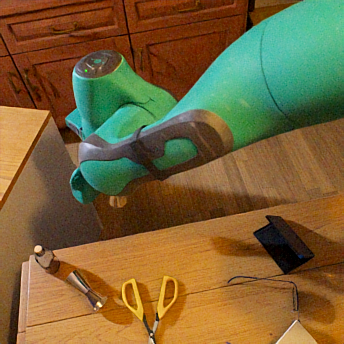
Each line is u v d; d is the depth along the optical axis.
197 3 1.482
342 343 0.718
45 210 1.193
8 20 1.415
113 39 1.557
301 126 0.339
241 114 0.340
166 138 0.380
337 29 0.263
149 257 0.859
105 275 0.842
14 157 1.038
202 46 1.663
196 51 1.679
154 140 0.391
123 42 1.576
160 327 0.764
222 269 0.828
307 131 2.022
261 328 0.747
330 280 0.793
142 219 1.776
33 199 1.111
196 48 1.666
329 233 0.858
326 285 0.787
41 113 1.139
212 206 1.787
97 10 1.453
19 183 1.027
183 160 0.391
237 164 1.927
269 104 0.322
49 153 1.173
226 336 0.743
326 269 0.808
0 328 1.022
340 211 0.890
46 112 1.139
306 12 0.286
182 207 1.797
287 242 0.787
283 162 1.910
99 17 1.470
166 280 0.808
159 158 0.404
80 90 0.523
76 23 1.468
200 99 0.353
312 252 0.834
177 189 1.863
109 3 1.431
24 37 1.484
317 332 0.734
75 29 1.453
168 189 1.868
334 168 1.861
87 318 0.787
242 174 1.886
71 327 0.779
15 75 1.611
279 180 1.845
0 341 1.029
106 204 1.845
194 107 0.355
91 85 0.506
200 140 0.359
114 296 0.811
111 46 1.581
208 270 0.829
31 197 1.099
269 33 0.310
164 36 1.588
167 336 0.752
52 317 0.795
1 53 1.518
